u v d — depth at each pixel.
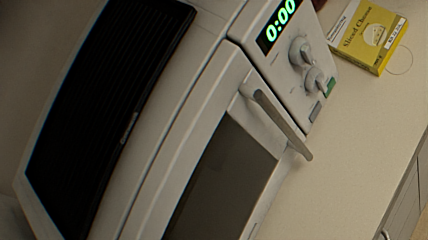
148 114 0.326
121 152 0.318
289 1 0.382
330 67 0.551
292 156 0.557
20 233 0.319
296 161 0.585
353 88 0.612
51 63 0.389
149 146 0.317
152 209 0.307
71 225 0.288
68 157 0.307
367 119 0.598
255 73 0.386
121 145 0.307
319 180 0.577
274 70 0.418
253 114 0.415
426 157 0.886
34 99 0.377
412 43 0.629
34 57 0.352
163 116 0.324
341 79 0.617
